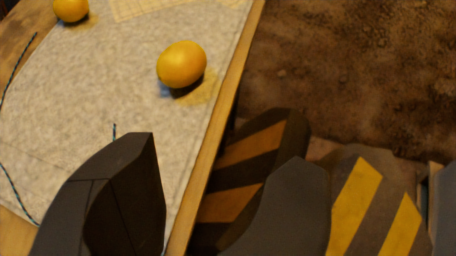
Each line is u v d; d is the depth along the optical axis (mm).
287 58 1194
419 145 1232
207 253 737
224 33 431
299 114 823
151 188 139
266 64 1212
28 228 270
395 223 806
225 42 422
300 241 83
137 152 121
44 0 479
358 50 1127
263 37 1182
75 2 395
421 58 1058
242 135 1010
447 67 1041
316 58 1178
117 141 130
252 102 1280
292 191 104
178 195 304
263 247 81
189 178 319
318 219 92
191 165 323
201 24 440
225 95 378
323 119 1261
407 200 846
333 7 1066
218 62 401
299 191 105
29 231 269
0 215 271
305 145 807
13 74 378
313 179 113
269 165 712
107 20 437
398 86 1136
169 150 330
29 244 261
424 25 997
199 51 346
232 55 411
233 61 409
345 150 1043
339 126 1255
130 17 440
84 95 360
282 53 1189
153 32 425
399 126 1212
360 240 778
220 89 383
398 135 1232
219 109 367
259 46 1190
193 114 356
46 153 315
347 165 900
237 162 894
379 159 1033
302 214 93
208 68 394
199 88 376
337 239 778
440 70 1059
